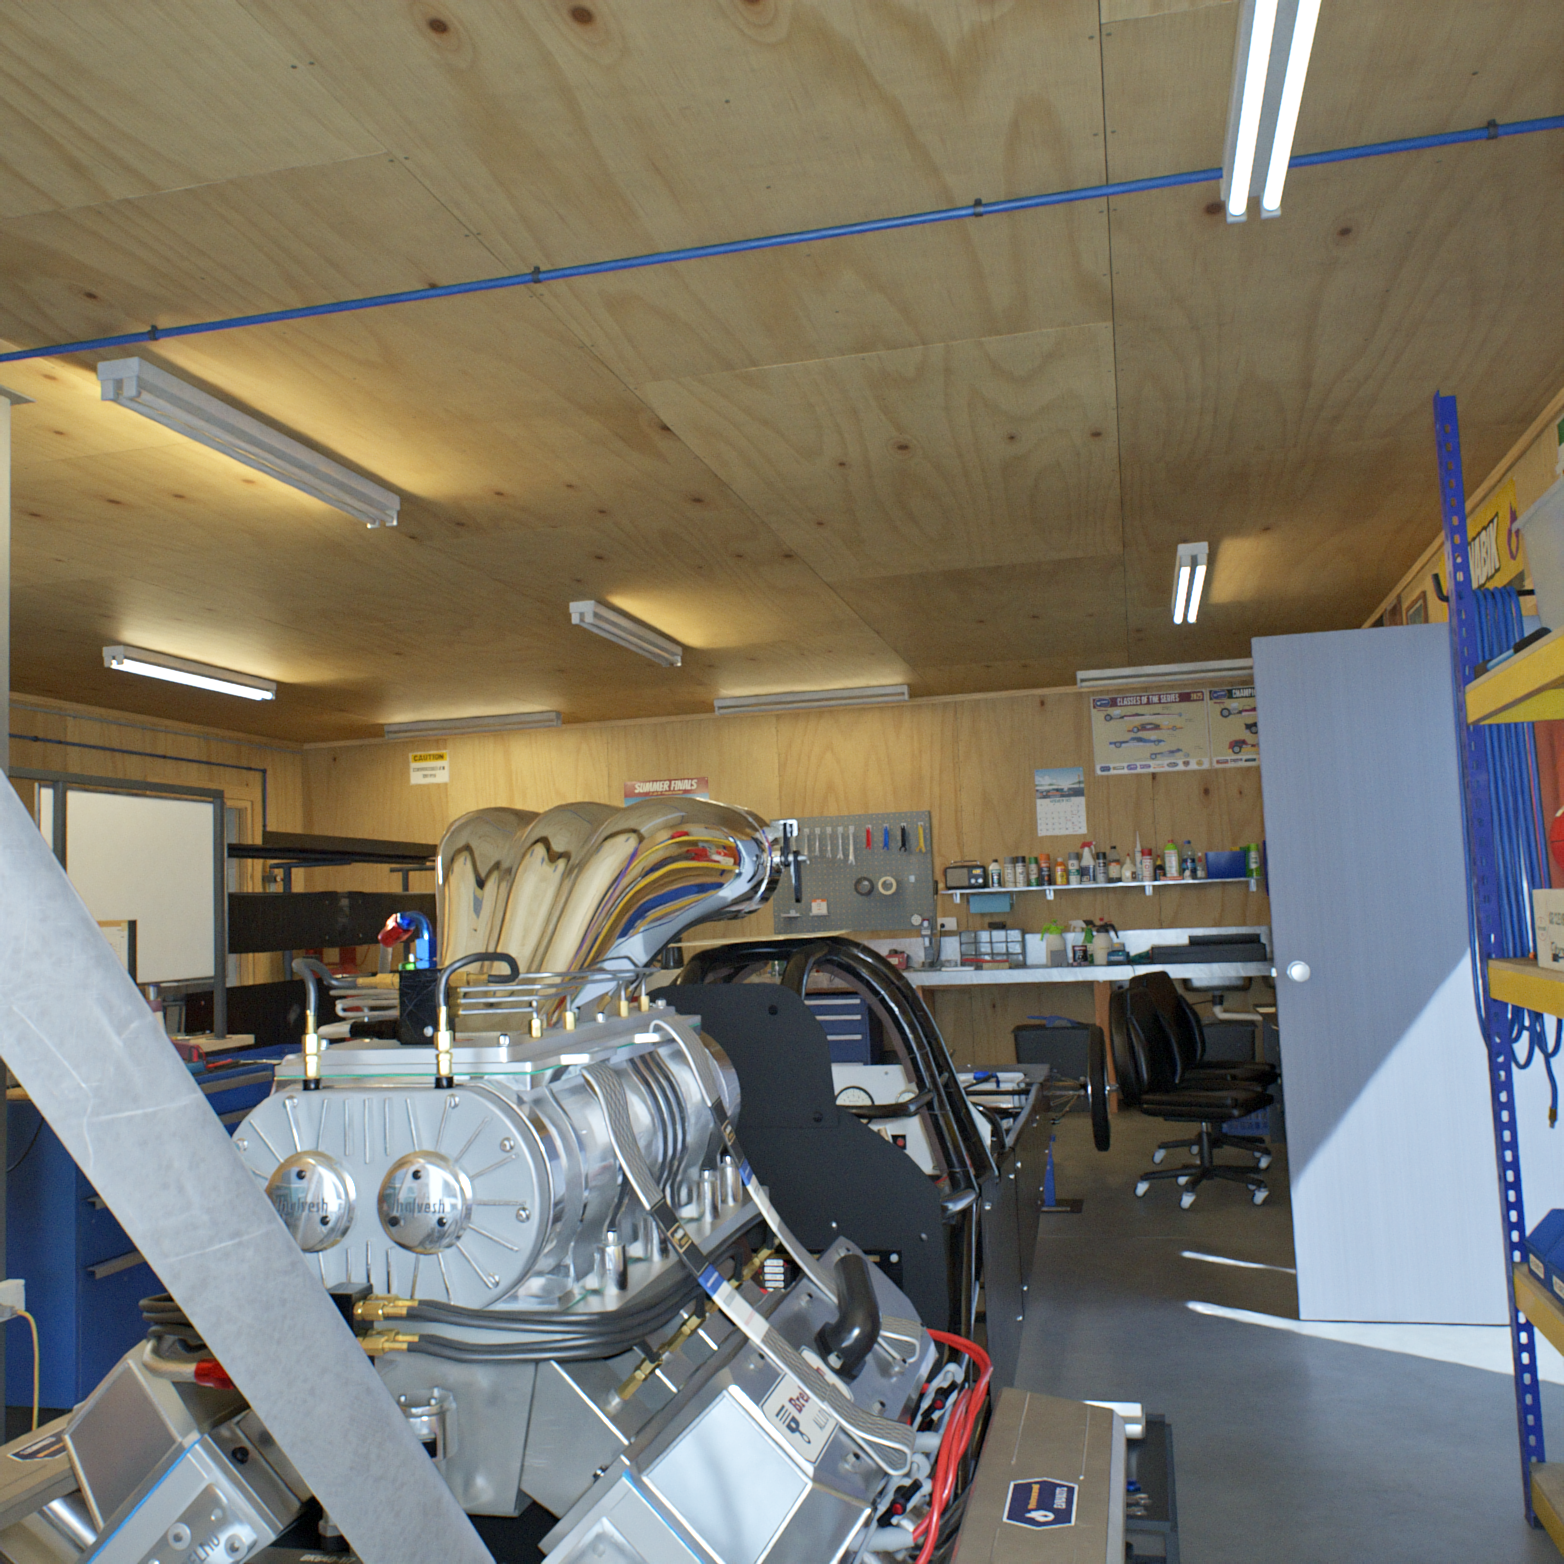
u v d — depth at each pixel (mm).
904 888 9427
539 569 5583
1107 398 3922
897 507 4918
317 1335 584
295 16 2132
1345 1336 4129
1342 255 3091
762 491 4662
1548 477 4222
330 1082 1237
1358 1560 2760
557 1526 1172
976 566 5838
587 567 5583
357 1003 1319
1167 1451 2590
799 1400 1205
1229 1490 3105
